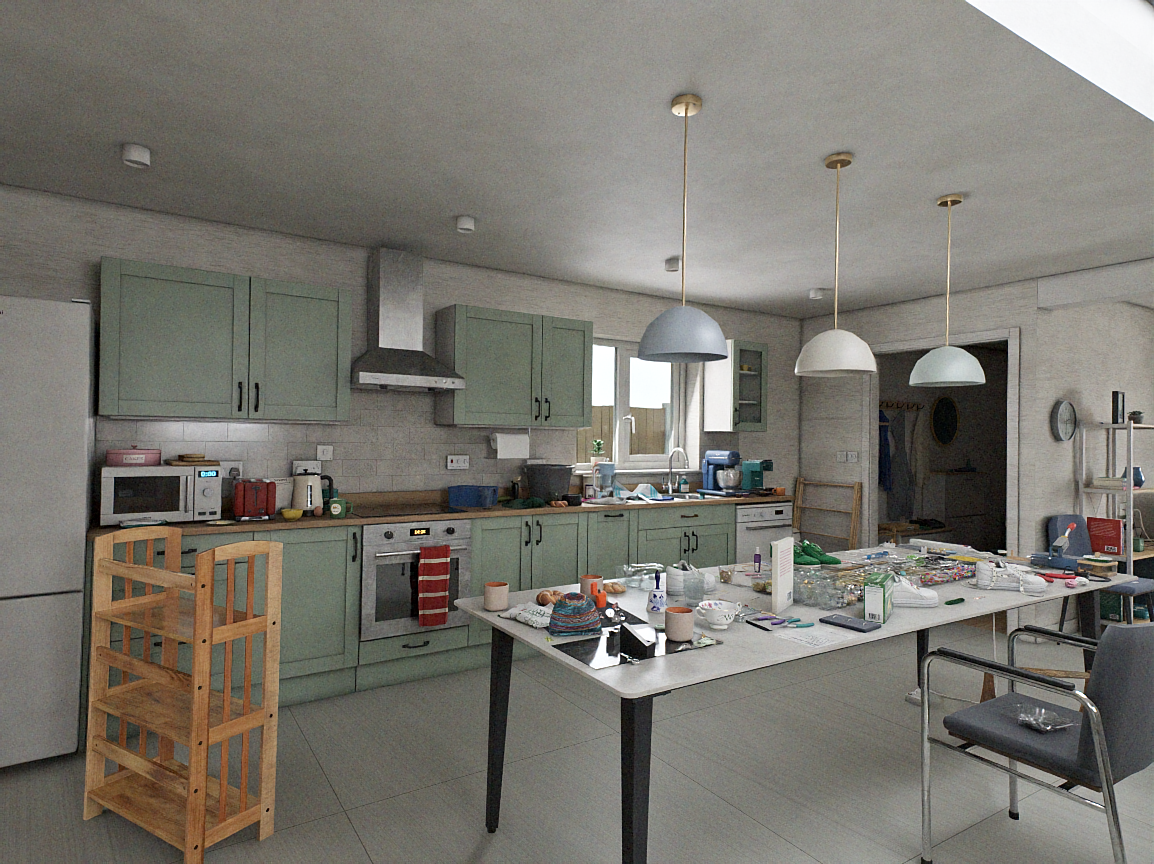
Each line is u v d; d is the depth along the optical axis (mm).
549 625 1947
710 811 2434
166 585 2154
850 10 1785
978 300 4918
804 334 6172
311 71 2114
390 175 2927
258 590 3202
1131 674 1821
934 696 3581
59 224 3279
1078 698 1818
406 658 3635
